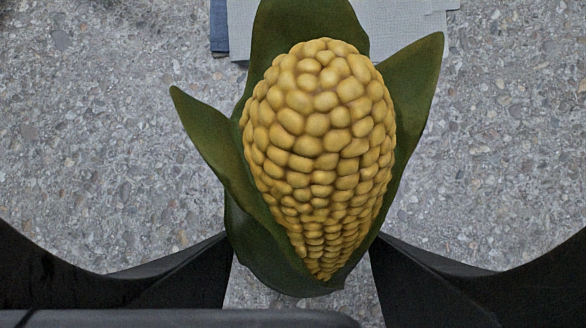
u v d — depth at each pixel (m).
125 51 0.260
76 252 0.240
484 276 0.063
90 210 0.244
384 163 0.081
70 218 0.244
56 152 0.252
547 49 0.242
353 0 0.243
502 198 0.229
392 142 0.082
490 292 0.061
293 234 0.092
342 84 0.068
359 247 0.107
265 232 0.090
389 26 0.243
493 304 0.061
